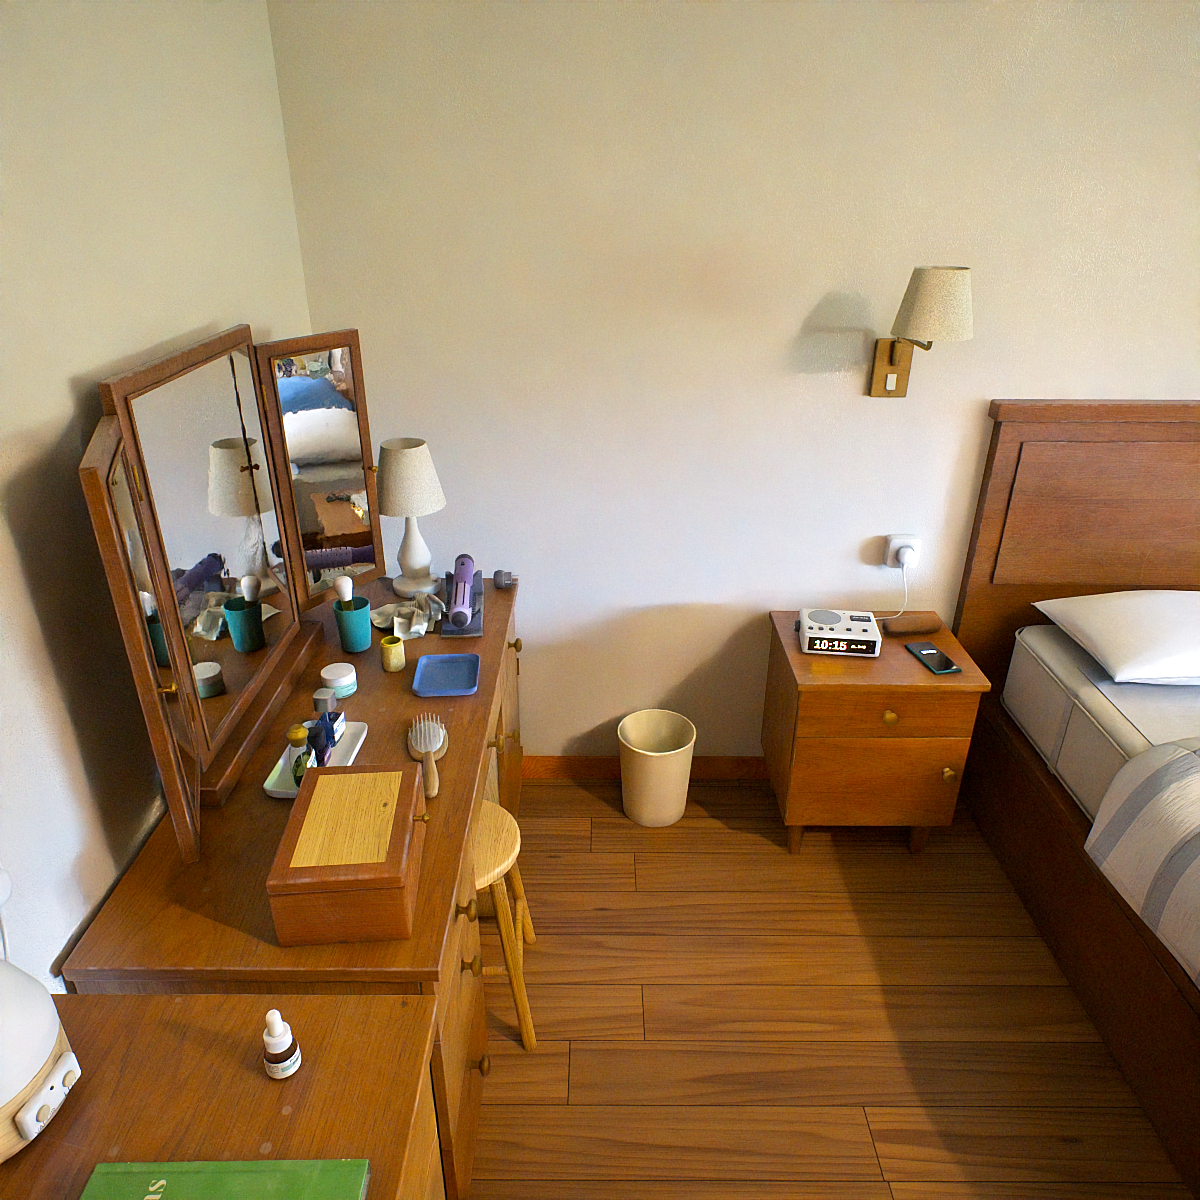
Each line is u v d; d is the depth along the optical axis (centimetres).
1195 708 194.3
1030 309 208.7
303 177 196.6
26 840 106.5
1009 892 226.1
